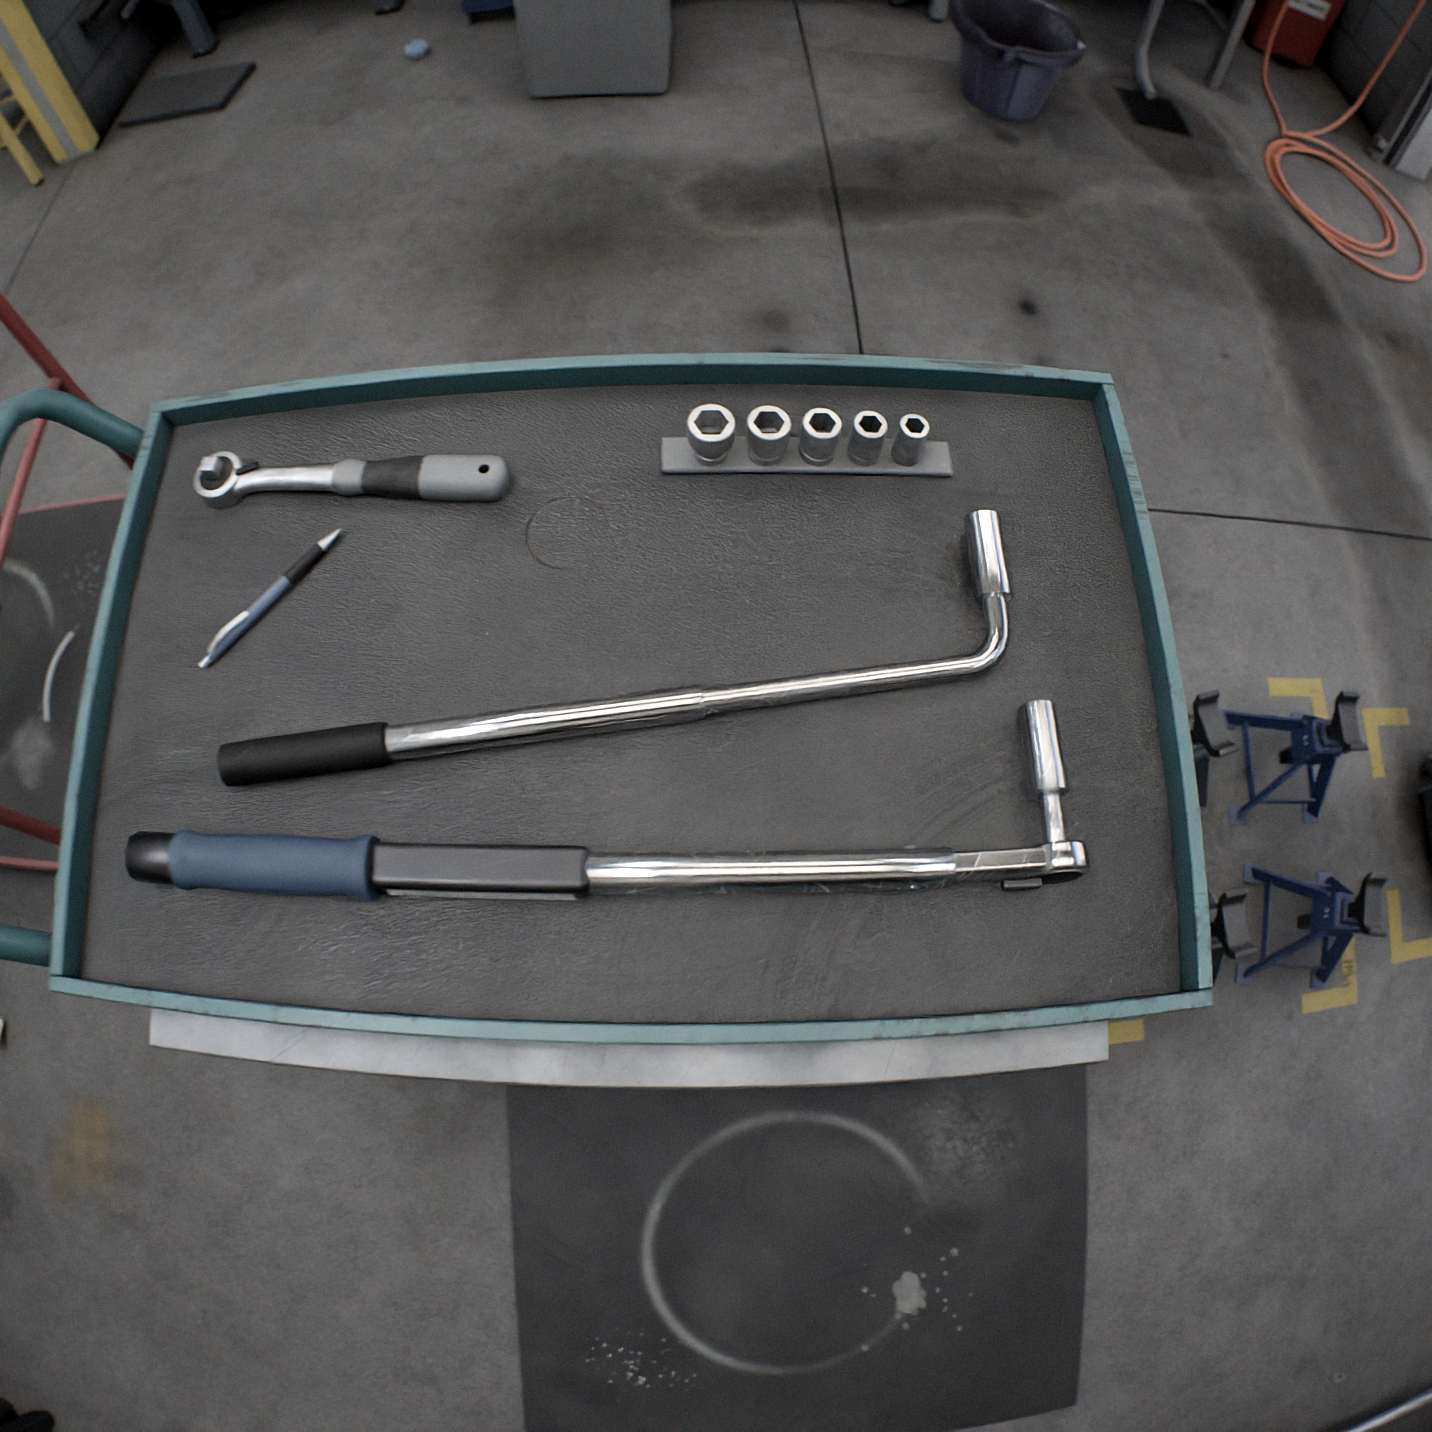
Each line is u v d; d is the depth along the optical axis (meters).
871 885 0.551
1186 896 0.549
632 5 1.746
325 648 0.643
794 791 0.599
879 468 0.658
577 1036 0.535
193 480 0.695
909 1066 0.583
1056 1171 1.282
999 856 0.545
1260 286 1.805
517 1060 0.596
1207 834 1.434
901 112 1.993
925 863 0.547
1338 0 1.801
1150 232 1.854
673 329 1.779
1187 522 1.611
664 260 1.840
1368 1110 1.254
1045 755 0.570
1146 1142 1.287
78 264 1.998
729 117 1.994
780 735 0.610
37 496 1.760
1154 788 0.586
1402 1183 1.197
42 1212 1.306
